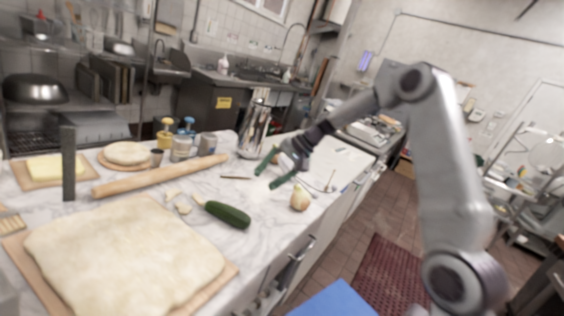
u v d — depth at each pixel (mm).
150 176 756
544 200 3266
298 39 4761
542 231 3122
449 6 4237
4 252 478
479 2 4040
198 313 484
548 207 3184
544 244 3443
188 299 476
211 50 3157
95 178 731
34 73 1827
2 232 498
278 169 1163
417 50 4576
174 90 3085
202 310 491
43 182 652
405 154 4656
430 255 358
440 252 346
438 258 342
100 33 1838
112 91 2087
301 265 1399
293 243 833
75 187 620
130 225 570
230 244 666
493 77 4104
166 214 635
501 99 4100
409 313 444
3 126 1620
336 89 5478
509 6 3876
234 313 617
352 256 2182
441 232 352
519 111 4006
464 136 367
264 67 3942
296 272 1383
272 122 4575
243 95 3295
